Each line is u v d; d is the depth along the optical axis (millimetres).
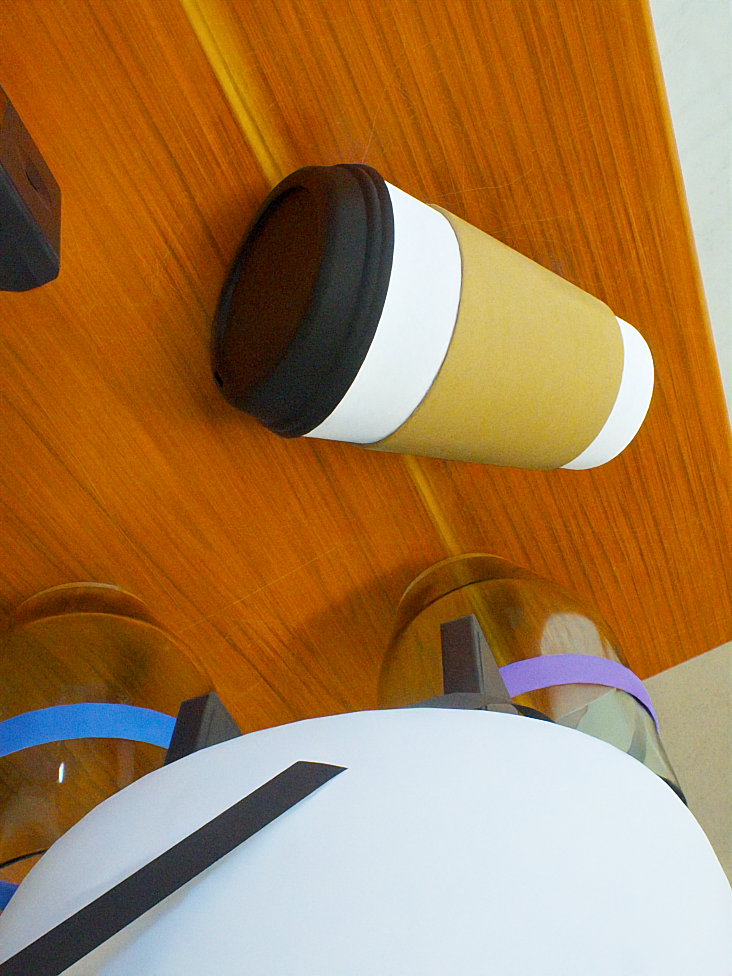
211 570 319
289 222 231
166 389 278
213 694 124
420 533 331
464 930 67
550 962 66
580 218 276
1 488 284
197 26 226
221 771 86
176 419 284
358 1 231
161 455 290
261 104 239
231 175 247
